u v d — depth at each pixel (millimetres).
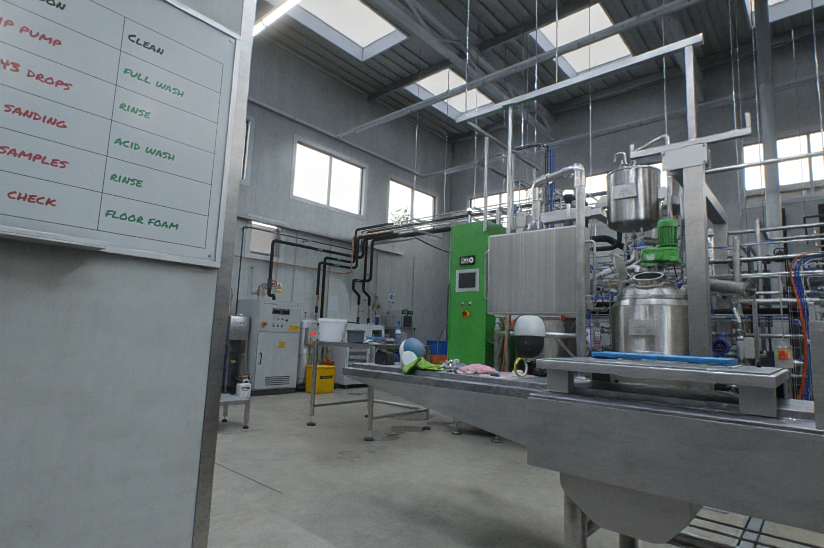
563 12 7447
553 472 3694
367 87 10167
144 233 1037
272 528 2436
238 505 2733
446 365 2569
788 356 3253
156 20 1081
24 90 891
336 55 9098
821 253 3788
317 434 4705
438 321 11960
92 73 978
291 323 7744
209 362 1141
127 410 1003
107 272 989
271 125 8540
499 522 2641
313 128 9217
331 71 9634
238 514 2601
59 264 927
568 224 2654
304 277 8907
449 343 5241
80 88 960
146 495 1022
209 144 1161
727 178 8436
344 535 2388
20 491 864
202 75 1157
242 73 1250
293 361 7715
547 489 3264
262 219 8183
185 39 1130
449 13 7734
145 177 1045
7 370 860
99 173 978
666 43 8325
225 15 1225
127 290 1016
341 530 2447
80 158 954
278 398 7063
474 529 2530
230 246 1197
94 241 919
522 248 2787
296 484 3149
